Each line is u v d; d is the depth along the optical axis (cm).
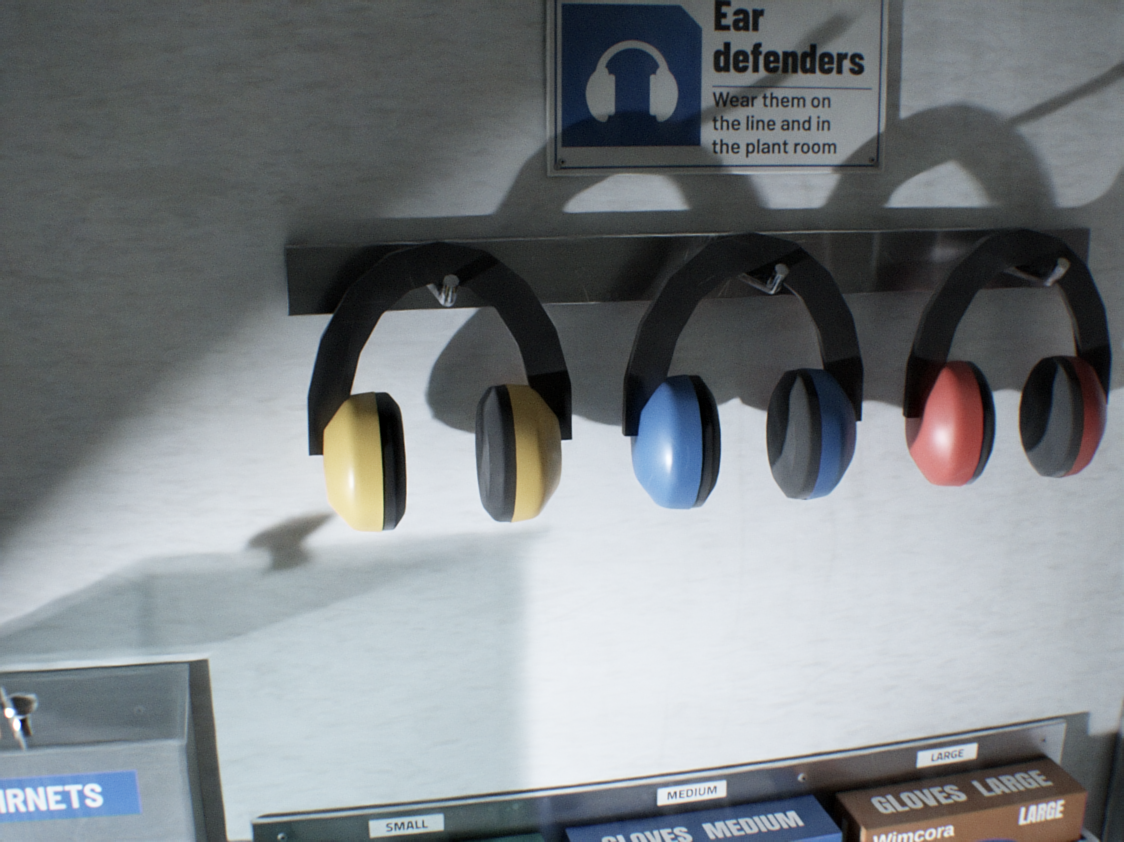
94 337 95.3
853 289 105.4
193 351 97.1
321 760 107.4
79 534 98.5
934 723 119.6
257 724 105.4
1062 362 104.1
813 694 115.8
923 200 106.5
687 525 109.1
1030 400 107.0
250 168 94.7
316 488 101.7
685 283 96.3
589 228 101.2
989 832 114.5
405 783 109.5
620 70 98.0
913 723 119.0
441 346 101.0
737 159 101.7
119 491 98.4
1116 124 108.6
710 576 110.7
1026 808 114.8
